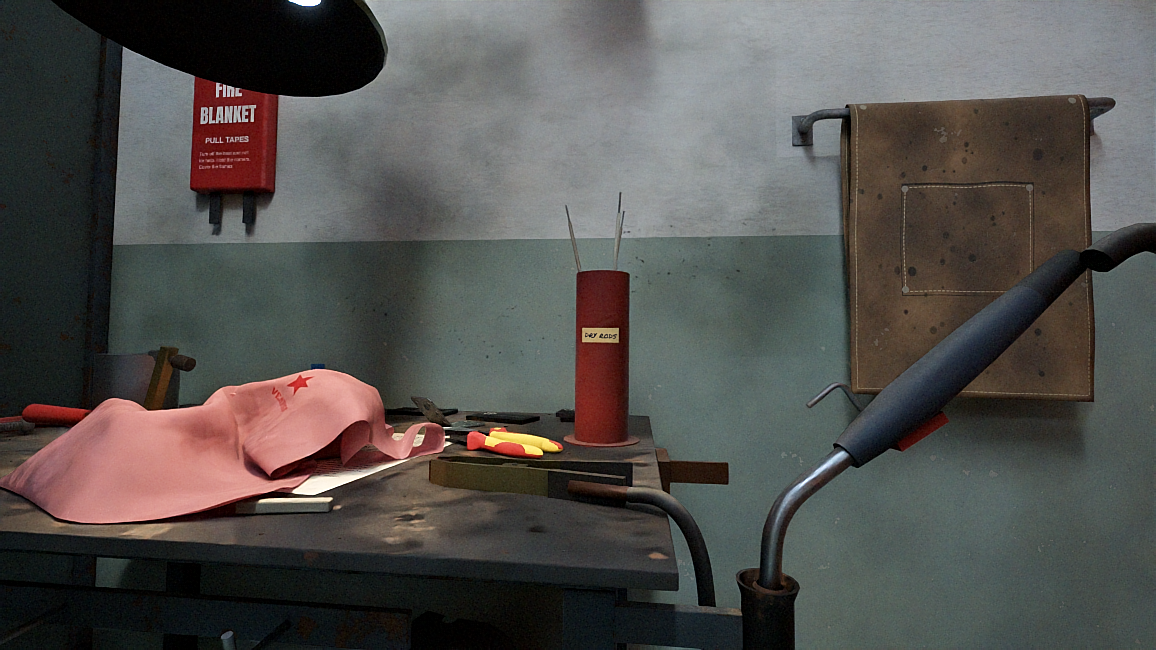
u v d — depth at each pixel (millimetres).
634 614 352
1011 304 365
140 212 1163
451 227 1076
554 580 305
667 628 349
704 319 1007
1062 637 911
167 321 1143
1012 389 856
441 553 320
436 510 403
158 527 360
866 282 888
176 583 1004
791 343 986
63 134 1077
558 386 1035
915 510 948
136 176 1168
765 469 981
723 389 997
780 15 1016
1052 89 953
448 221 1077
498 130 1073
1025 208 866
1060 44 954
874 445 346
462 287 1067
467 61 1088
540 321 1045
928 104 897
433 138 1089
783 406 983
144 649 1114
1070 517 918
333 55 565
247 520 376
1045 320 858
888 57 989
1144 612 898
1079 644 907
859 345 885
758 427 986
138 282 1155
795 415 979
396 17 1111
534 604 1021
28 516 380
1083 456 920
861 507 959
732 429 992
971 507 937
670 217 1024
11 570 992
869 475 959
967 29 975
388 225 1092
